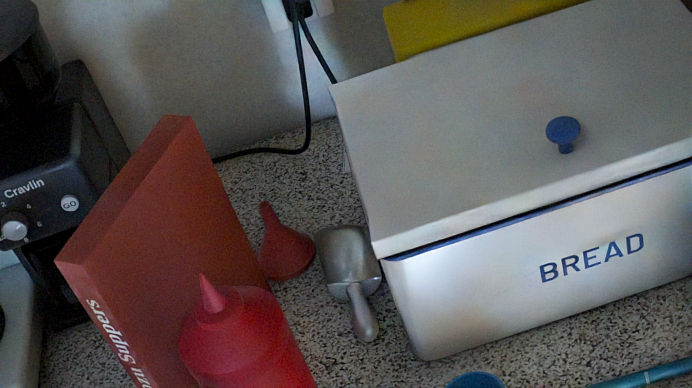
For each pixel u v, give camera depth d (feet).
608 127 2.568
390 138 2.776
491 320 2.752
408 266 2.563
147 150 2.632
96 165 3.078
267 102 3.730
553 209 2.513
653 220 2.612
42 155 2.947
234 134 3.796
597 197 2.522
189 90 3.637
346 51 3.646
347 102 2.953
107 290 2.455
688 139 2.458
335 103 2.974
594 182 2.479
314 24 3.551
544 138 2.604
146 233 2.572
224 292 2.257
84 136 3.044
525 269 2.645
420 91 2.896
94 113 3.256
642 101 2.605
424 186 2.596
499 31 3.009
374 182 2.660
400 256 2.534
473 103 2.789
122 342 2.574
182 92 3.637
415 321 2.706
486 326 2.764
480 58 2.934
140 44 3.479
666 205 2.585
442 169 2.624
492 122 2.708
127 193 2.519
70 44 3.428
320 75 3.694
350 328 3.013
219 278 2.894
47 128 3.051
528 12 3.099
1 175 2.933
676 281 2.800
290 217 3.453
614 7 2.944
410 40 3.147
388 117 2.847
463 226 2.504
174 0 3.394
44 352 3.296
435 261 2.568
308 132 3.457
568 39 2.888
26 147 3.006
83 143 3.007
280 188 3.581
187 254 2.742
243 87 3.669
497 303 2.711
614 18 2.904
